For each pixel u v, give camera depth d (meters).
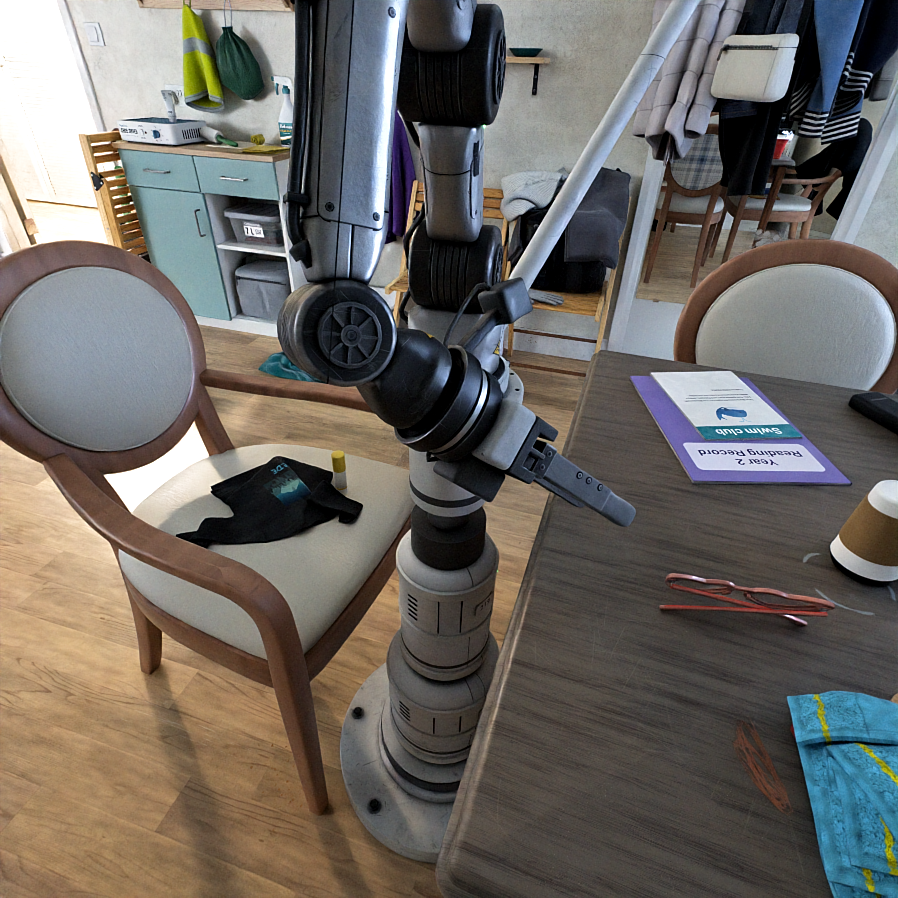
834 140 1.842
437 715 0.917
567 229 2.040
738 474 0.740
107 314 0.969
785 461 0.767
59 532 1.670
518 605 0.571
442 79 0.426
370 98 0.265
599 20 2.025
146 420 1.038
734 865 0.383
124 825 1.046
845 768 0.398
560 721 0.461
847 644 0.531
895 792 0.377
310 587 0.902
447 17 0.383
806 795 0.420
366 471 1.160
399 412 0.309
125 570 0.949
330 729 1.197
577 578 0.589
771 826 0.403
